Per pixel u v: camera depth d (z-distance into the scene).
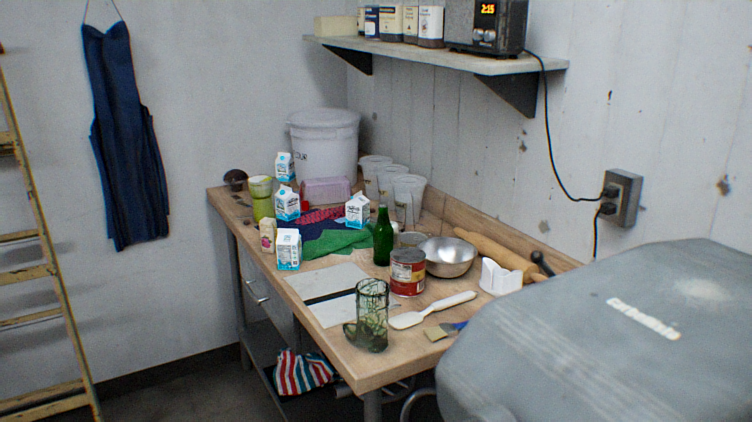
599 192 1.309
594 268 0.888
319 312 1.343
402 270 1.385
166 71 2.020
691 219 1.115
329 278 1.503
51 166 1.936
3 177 1.874
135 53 1.950
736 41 0.974
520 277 1.361
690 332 0.721
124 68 1.853
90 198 2.034
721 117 1.024
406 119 2.018
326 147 2.082
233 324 2.508
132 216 2.115
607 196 1.201
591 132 1.296
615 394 0.626
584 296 0.811
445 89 1.773
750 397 0.617
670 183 1.141
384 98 2.131
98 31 1.818
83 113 1.931
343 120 2.099
